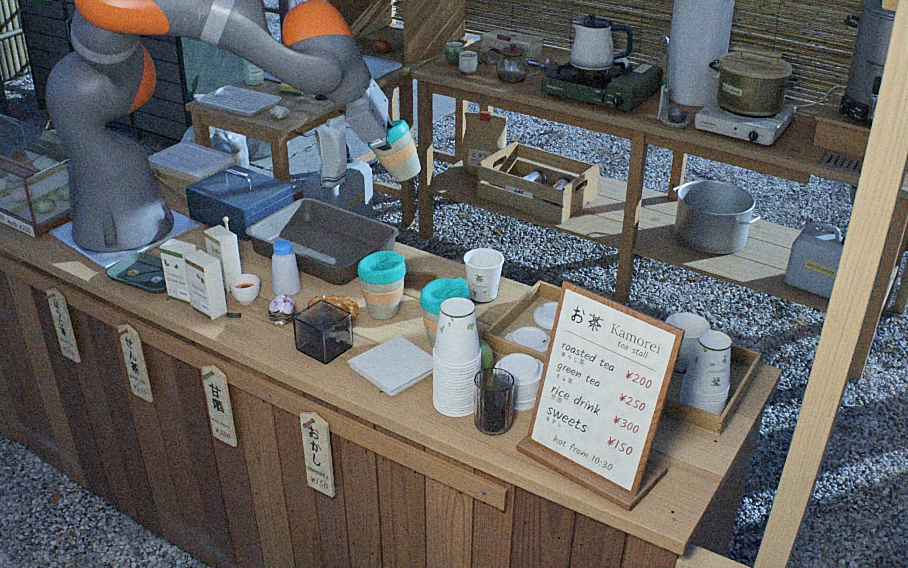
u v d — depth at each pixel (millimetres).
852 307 1048
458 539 1667
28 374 2411
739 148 2889
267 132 3077
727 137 2958
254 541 2105
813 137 2975
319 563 1984
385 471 1694
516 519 1550
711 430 1543
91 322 2069
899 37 888
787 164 2823
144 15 1564
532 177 3661
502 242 3859
